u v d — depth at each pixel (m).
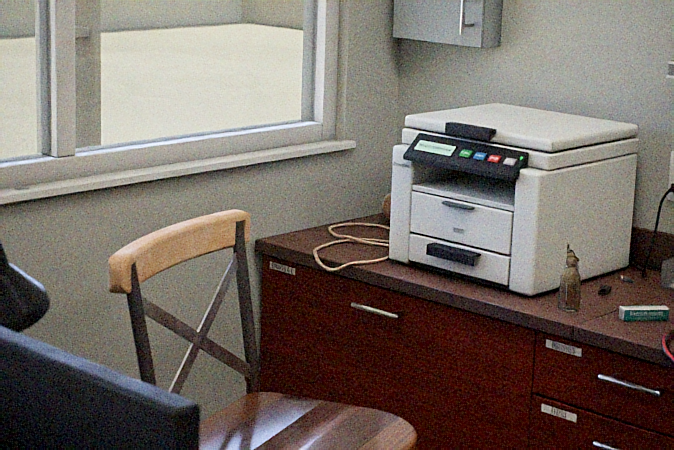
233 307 3.471
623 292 3.114
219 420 2.682
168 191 3.253
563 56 3.408
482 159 3.059
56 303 3.079
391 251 3.280
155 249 2.574
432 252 3.160
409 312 3.183
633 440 2.829
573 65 3.392
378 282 3.211
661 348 2.740
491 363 3.045
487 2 3.458
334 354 3.362
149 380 2.505
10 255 2.970
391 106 3.764
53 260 3.053
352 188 3.710
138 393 1.643
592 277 3.226
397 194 3.243
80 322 3.136
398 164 3.228
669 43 3.212
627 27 3.279
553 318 2.907
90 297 3.144
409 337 3.193
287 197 3.540
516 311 2.960
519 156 3.020
